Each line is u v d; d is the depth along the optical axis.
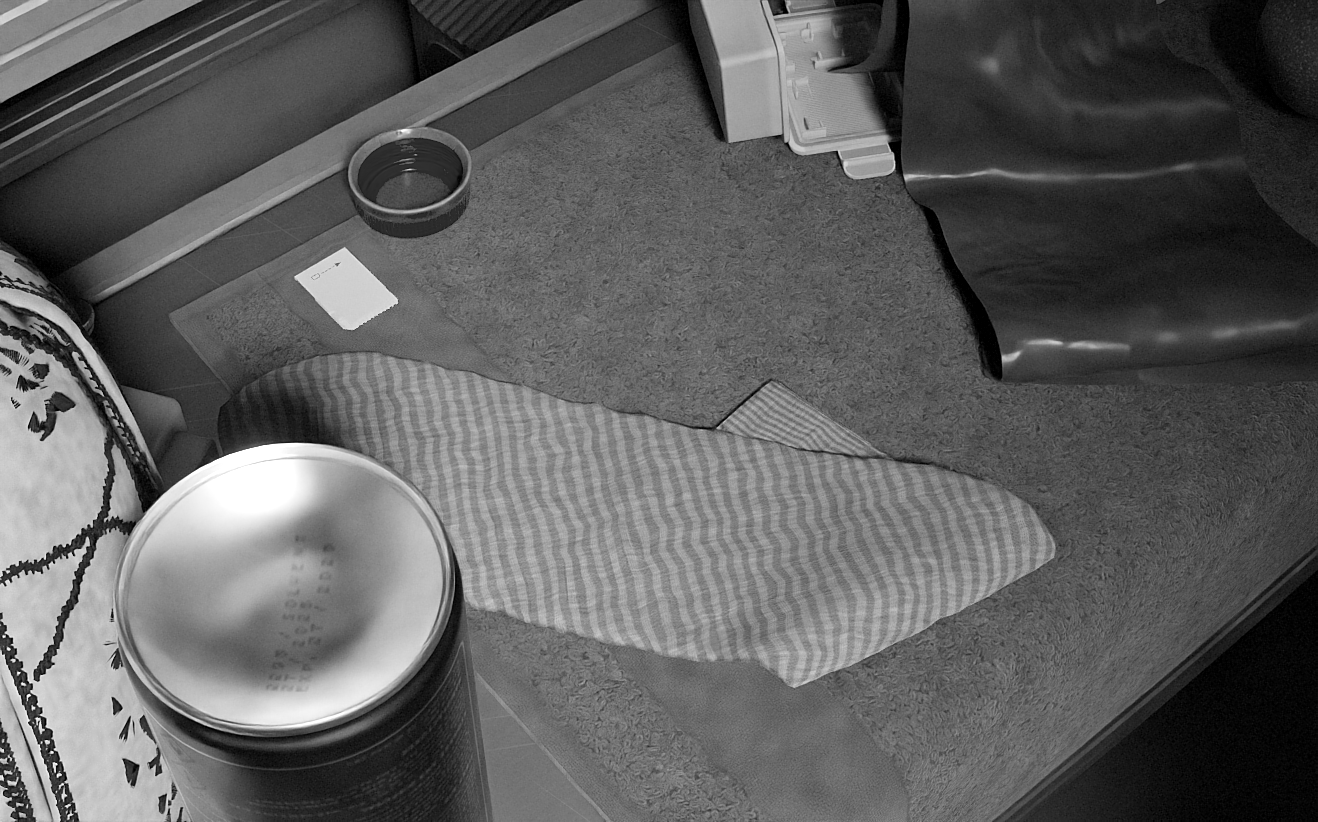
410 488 0.334
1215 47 0.690
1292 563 0.623
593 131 0.654
